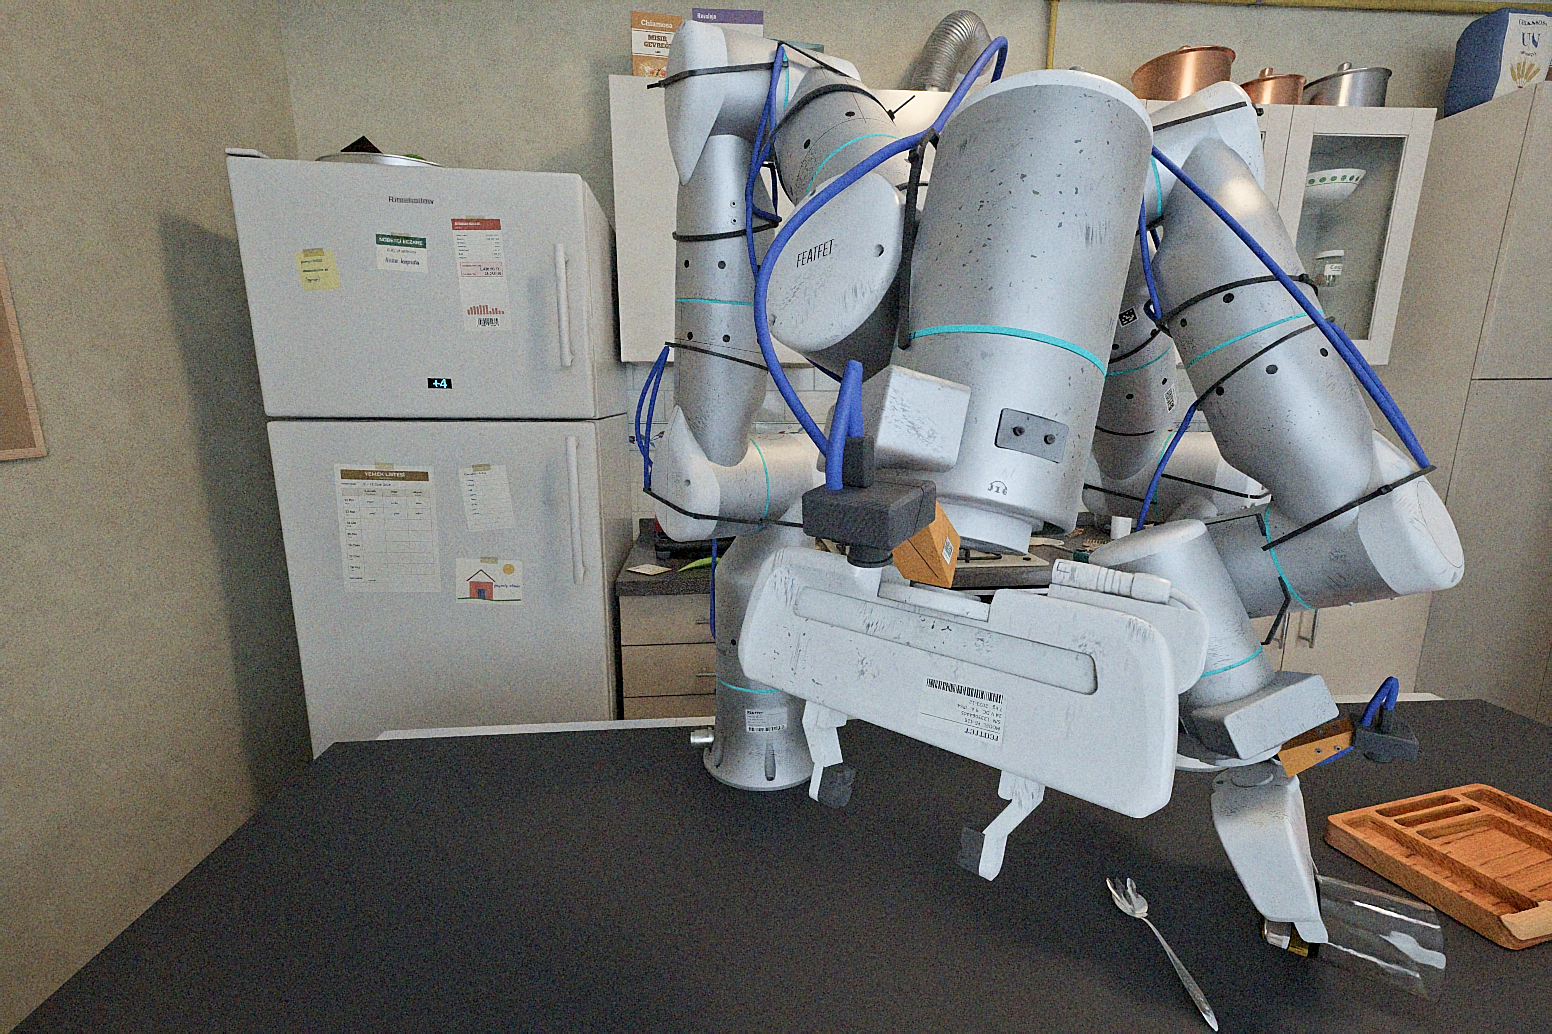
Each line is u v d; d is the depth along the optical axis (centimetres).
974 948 58.2
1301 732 53.0
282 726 185.9
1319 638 198.5
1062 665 26.9
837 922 60.8
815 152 53.2
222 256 166.7
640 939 58.9
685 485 70.7
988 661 28.4
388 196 140.9
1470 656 214.5
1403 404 216.6
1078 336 27.7
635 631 176.7
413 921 61.1
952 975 55.5
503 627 160.7
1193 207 60.0
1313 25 221.5
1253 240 53.0
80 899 128.4
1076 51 215.4
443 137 201.5
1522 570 210.3
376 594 156.2
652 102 175.8
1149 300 68.6
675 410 72.9
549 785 81.8
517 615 160.5
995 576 180.0
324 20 193.2
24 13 121.8
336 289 143.2
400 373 147.6
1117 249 28.5
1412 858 68.9
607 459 172.9
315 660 157.6
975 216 28.6
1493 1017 53.0
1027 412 27.1
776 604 34.3
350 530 152.7
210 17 165.8
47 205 124.3
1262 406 56.0
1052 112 27.9
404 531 154.0
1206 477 80.6
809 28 206.1
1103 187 27.9
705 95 59.8
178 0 156.2
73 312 128.4
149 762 143.3
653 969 55.9
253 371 176.6
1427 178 209.6
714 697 182.6
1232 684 54.8
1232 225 53.9
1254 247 52.9
